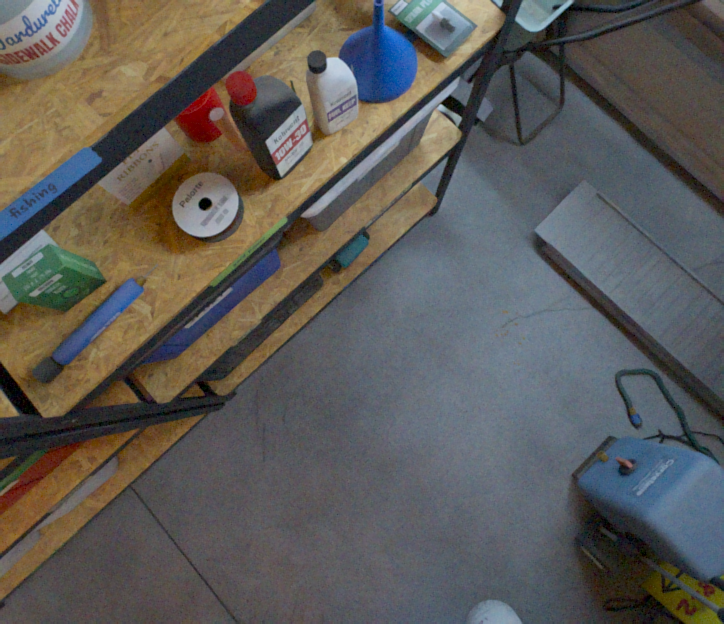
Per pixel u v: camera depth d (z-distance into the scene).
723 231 1.704
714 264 1.686
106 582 1.590
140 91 0.367
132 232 0.771
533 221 1.736
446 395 1.648
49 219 0.400
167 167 0.753
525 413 1.628
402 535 1.580
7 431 0.629
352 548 1.579
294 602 1.559
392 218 1.653
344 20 0.819
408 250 1.736
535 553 1.555
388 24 0.815
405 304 1.705
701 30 1.348
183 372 1.133
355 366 1.676
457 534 1.574
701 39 1.346
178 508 1.620
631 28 1.552
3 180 0.359
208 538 1.601
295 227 1.180
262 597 1.565
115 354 0.740
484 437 1.621
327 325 1.703
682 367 1.565
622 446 1.478
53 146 0.362
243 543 1.594
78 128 0.363
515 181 1.763
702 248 1.697
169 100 0.395
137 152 0.678
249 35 0.403
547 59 1.838
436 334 1.683
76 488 1.122
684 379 1.614
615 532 1.557
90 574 1.596
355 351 1.684
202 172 0.784
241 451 1.643
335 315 1.708
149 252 0.765
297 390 1.670
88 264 0.736
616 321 1.667
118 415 0.911
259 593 1.567
